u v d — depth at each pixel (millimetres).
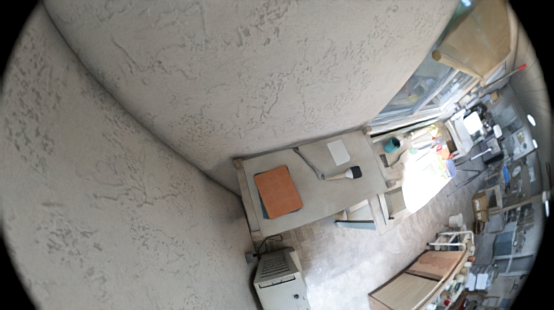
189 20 169
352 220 1386
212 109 391
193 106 355
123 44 144
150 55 192
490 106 1308
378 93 524
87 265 80
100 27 89
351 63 353
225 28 206
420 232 1594
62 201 77
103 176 176
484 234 1210
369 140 778
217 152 624
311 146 757
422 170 1011
